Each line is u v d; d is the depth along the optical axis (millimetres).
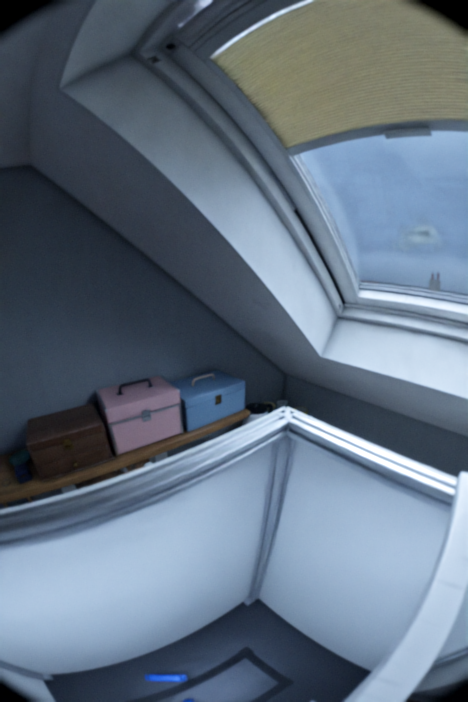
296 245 690
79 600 200
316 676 257
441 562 95
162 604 331
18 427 631
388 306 790
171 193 435
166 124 338
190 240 600
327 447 323
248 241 564
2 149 283
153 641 355
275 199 561
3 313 542
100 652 227
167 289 941
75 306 716
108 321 811
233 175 482
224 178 470
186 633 457
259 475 409
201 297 1010
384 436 1135
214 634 483
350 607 318
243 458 314
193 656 376
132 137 310
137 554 265
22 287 570
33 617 132
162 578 311
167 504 283
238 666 341
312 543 399
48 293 639
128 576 260
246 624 531
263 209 570
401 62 107
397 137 256
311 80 239
